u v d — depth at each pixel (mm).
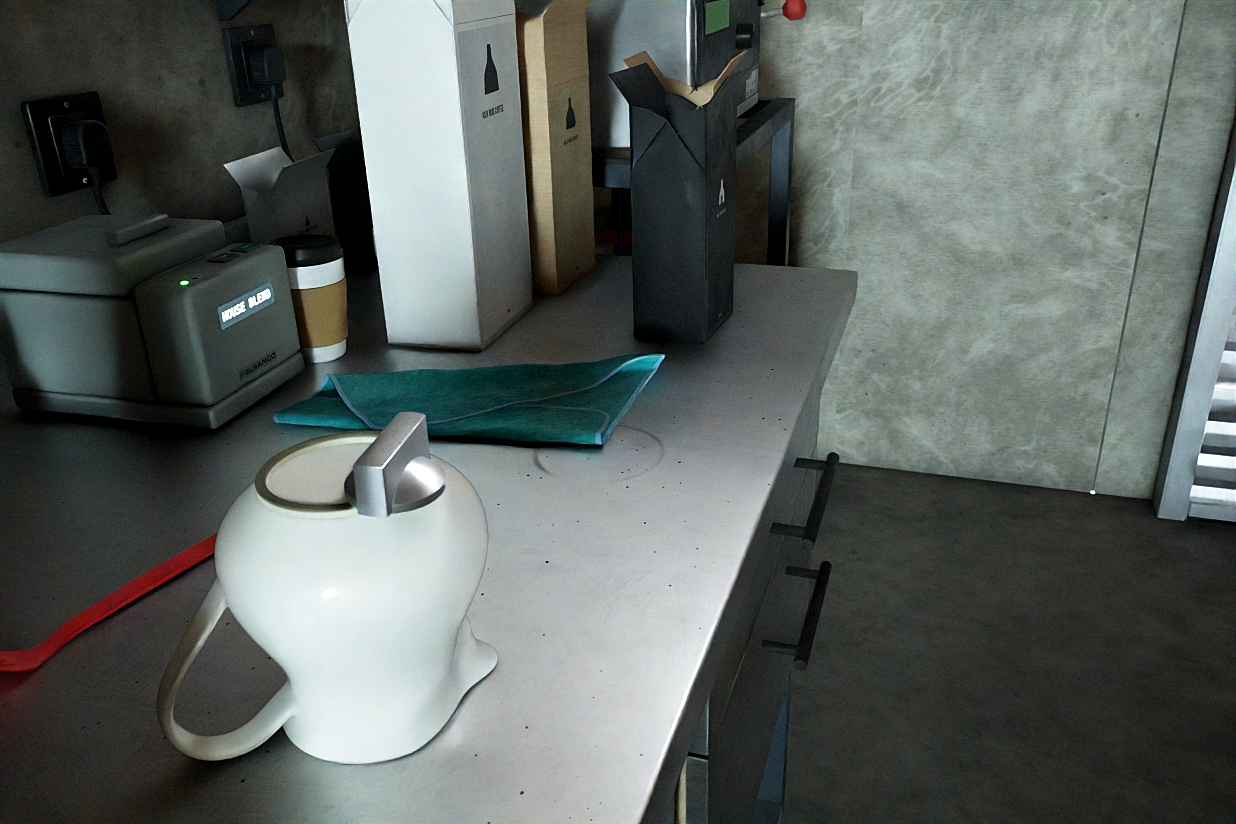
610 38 1235
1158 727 1746
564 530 647
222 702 508
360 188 1139
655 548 625
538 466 728
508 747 473
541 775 457
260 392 837
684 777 796
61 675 531
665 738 476
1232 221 2076
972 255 2344
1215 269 2120
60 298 778
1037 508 2416
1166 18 2046
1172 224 2190
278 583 414
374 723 463
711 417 795
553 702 500
